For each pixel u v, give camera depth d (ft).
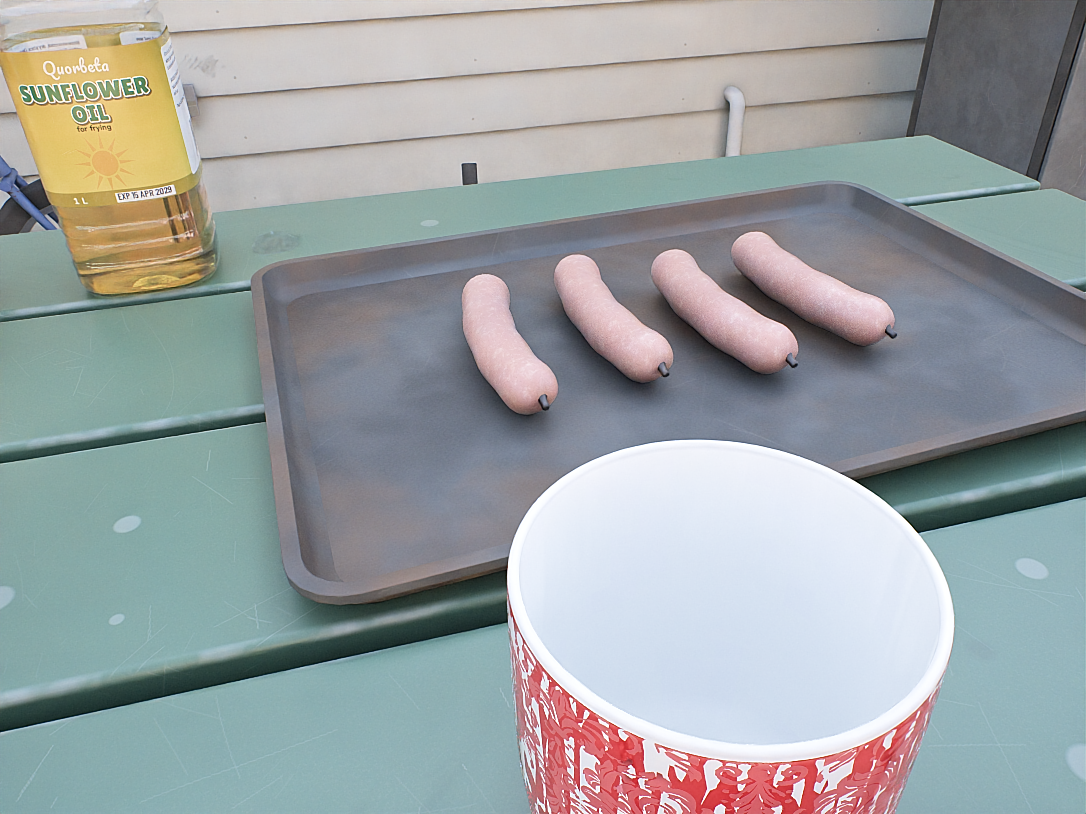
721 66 7.835
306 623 0.906
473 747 0.775
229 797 0.739
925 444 1.050
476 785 0.743
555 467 1.118
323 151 7.327
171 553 1.003
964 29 6.607
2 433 1.225
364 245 1.790
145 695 0.876
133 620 0.915
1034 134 6.118
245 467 1.142
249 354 1.405
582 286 1.381
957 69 6.747
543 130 7.728
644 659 0.763
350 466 1.131
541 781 0.545
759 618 0.722
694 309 1.355
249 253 1.769
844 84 8.224
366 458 1.145
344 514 1.048
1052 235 1.747
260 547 1.008
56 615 0.924
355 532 1.019
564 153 7.874
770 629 0.720
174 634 0.897
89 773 0.762
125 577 0.971
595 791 0.487
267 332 1.343
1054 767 0.744
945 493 1.062
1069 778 0.735
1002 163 6.453
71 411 1.271
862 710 0.645
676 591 0.731
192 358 1.398
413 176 7.617
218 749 0.780
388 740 0.783
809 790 0.440
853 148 2.282
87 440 1.224
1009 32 6.188
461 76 7.295
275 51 6.805
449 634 0.945
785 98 8.135
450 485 1.091
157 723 0.805
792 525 0.656
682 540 0.700
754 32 7.724
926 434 1.160
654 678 0.772
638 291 1.560
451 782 0.746
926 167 2.133
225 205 7.322
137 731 0.798
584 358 1.357
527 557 0.578
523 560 0.565
